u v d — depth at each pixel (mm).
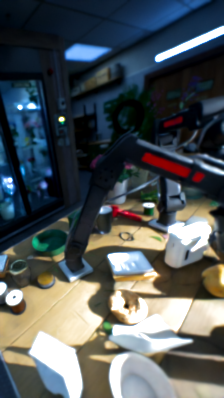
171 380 313
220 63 2819
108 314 443
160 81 3509
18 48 1959
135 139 319
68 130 2727
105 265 595
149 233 703
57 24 2323
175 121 537
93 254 657
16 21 2086
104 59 4036
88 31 2668
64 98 2449
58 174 2774
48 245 763
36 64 2134
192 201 860
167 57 3209
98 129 4994
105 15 2362
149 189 1097
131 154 348
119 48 3584
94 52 3488
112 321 425
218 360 325
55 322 452
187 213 775
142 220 797
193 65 3062
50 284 555
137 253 554
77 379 292
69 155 2877
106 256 582
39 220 2814
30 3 1855
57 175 2767
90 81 4307
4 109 2000
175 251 497
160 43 3227
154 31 3173
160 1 2325
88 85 4391
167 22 2945
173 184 636
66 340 408
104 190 404
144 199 985
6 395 987
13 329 458
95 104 4730
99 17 2371
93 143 4716
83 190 3858
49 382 316
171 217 673
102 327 418
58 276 593
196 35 2850
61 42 2261
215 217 364
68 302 496
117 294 454
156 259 573
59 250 678
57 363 252
